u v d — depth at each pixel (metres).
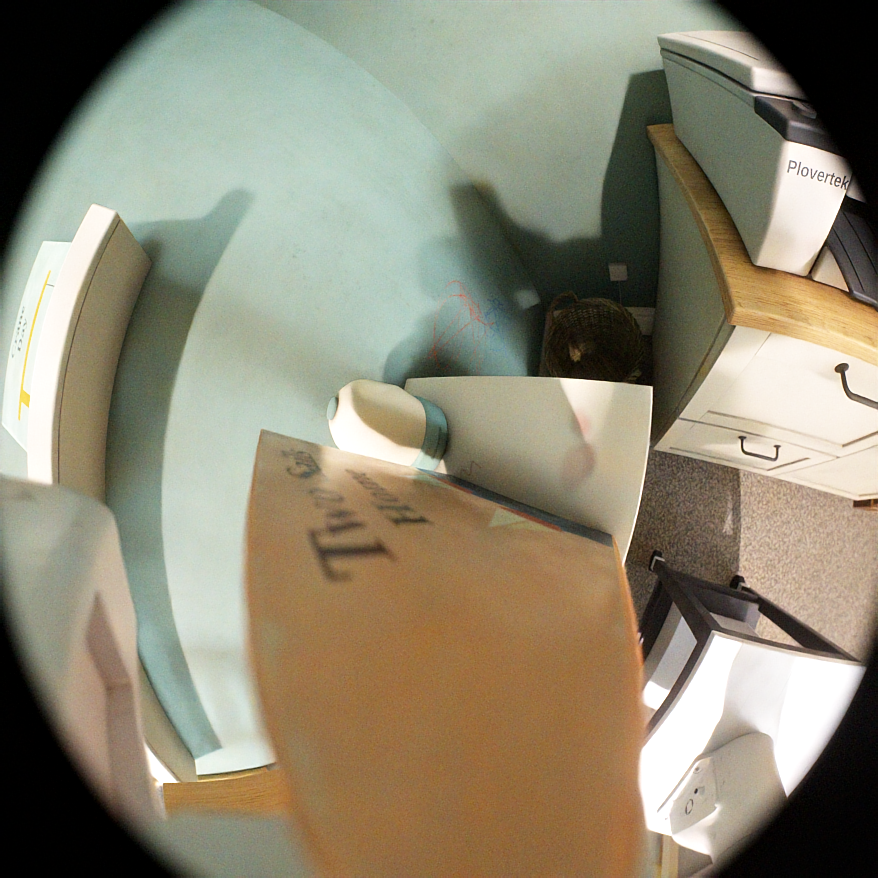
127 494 0.088
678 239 0.186
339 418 0.195
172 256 0.093
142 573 0.092
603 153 0.213
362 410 0.196
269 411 0.235
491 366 0.581
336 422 0.197
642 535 0.557
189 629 0.133
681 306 0.246
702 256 0.122
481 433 0.240
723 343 0.119
